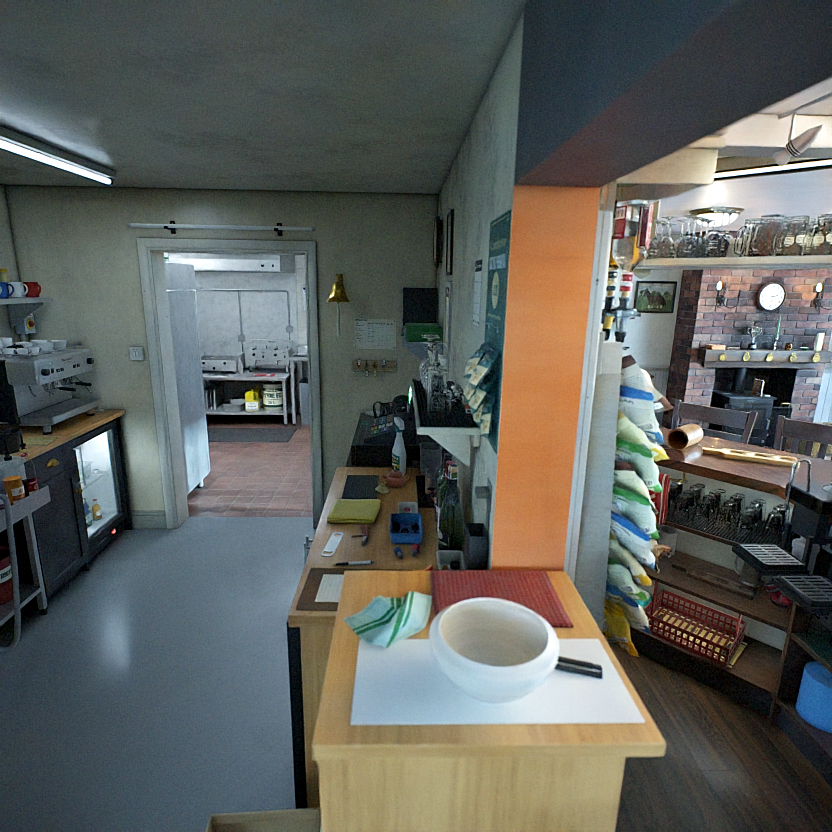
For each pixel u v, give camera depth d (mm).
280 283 7137
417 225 3553
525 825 1018
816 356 5610
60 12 1186
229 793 1961
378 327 3711
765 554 2007
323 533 1965
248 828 1428
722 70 557
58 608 3039
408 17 1182
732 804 1951
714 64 542
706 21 459
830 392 6354
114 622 2924
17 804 1907
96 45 1351
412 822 1010
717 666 2457
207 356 7187
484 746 896
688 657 2574
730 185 3054
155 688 2458
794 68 549
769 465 2337
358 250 3583
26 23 1240
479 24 1209
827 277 5578
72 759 2089
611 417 1415
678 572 2644
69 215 3484
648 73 568
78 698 2392
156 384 3753
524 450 1380
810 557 1923
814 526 1876
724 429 5962
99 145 2372
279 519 4218
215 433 6527
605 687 1026
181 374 4237
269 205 3499
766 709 2360
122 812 1885
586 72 752
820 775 2073
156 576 3382
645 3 573
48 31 1279
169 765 2070
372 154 2455
